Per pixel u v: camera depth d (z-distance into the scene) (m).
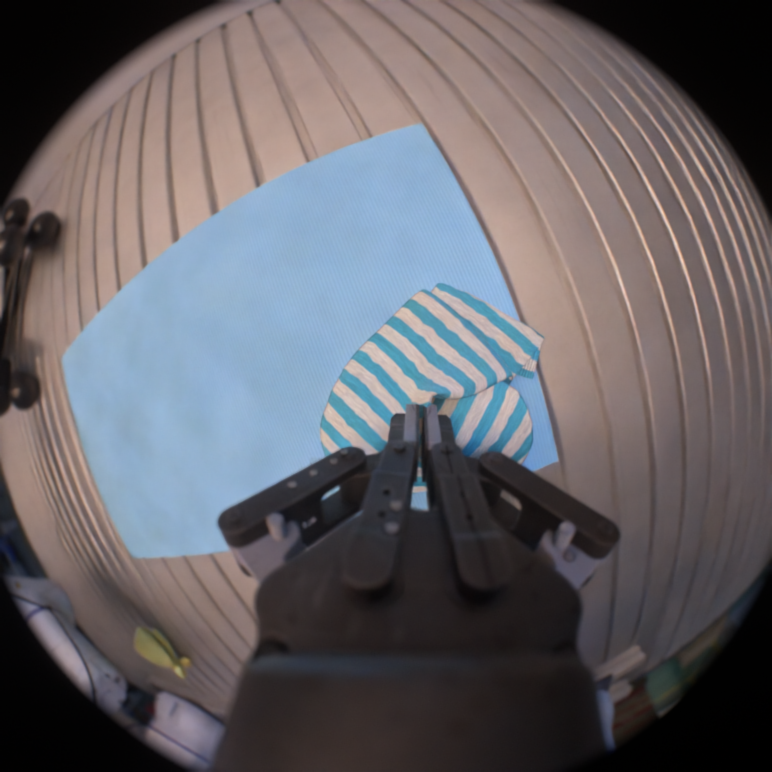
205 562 0.254
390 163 0.187
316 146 0.194
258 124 0.194
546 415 0.199
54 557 0.342
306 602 0.057
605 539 0.066
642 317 0.184
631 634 0.219
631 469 0.200
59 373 0.258
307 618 0.053
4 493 1.858
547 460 0.203
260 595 0.058
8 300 0.227
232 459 0.228
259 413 0.220
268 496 0.088
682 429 0.195
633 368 0.191
